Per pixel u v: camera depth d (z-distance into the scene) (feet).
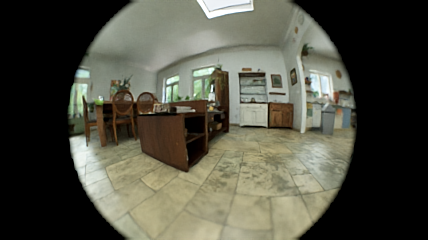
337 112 4.255
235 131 7.789
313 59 5.909
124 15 2.274
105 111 5.200
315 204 0.625
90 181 0.790
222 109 6.782
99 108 2.630
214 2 3.772
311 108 6.029
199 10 4.083
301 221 0.504
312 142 3.485
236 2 3.590
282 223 0.636
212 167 2.672
